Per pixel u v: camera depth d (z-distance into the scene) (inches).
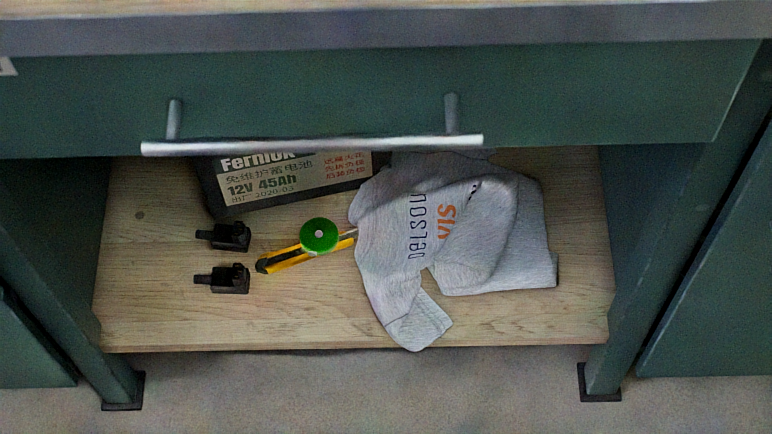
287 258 49.64
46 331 46.76
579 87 28.33
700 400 54.12
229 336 48.29
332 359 55.80
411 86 28.21
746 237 36.50
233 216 51.40
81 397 55.17
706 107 29.25
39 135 30.21
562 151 52.69
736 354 46.92
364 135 27.85
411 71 27.60
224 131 30.11
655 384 54.61
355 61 27.19
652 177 41.46
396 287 47.85
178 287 49.59
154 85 28.06
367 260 49.18
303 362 55.77
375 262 48.95
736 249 37.34
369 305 48.85
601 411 53.98
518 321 48.24
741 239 36.63
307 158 48.20
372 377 55.24
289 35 25.33
